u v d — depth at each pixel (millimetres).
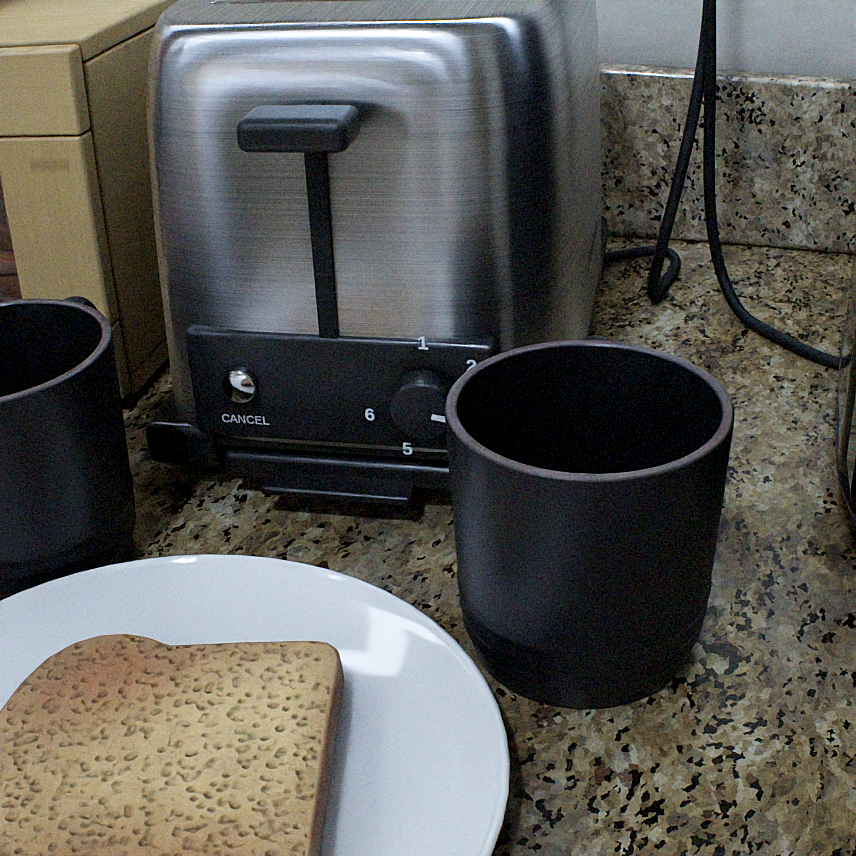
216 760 346
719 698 393
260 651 387
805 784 357
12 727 362
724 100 685
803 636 417
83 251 532
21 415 401
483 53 411
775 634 419
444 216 431
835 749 369
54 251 535
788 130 684
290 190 436
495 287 445
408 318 450
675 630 380
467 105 414
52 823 326
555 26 441
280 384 472
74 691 375
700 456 349
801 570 450
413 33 409
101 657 388
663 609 371
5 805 333
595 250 589
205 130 433
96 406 425
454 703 376
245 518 495
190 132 435
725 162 703
